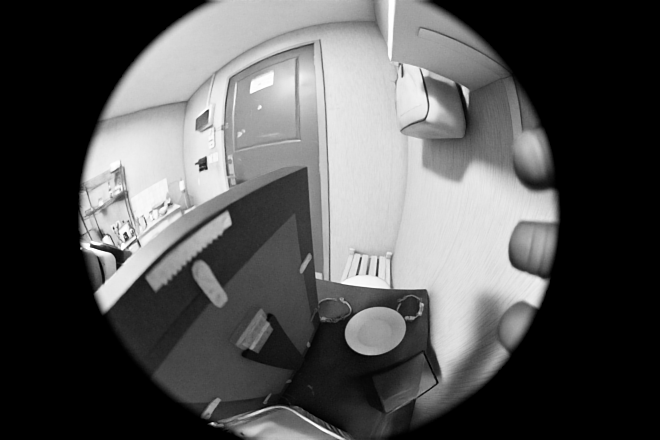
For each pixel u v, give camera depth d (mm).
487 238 93
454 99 87
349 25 278
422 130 202
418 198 510
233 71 685
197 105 949
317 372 123
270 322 72
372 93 593
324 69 587
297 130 829
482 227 111
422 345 125
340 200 924
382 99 591
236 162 1067
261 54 568
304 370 127
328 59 537
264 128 879
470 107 79
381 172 777
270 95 759
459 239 185
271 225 81
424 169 430
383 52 390
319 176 907
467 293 105
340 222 983
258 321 59
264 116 841
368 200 866
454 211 219
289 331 107
